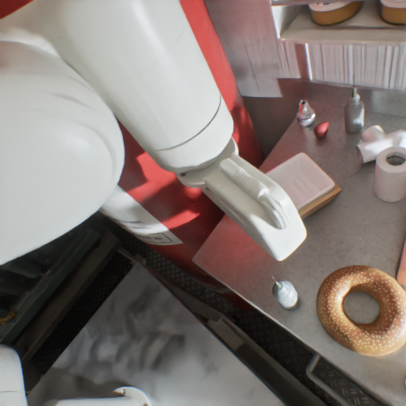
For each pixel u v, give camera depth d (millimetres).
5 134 94
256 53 574
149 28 144
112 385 569
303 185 456
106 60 148
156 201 493
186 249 651
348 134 501
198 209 543
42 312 1401
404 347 321
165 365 548
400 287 329
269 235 211
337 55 466
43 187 108
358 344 315
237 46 591
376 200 421
